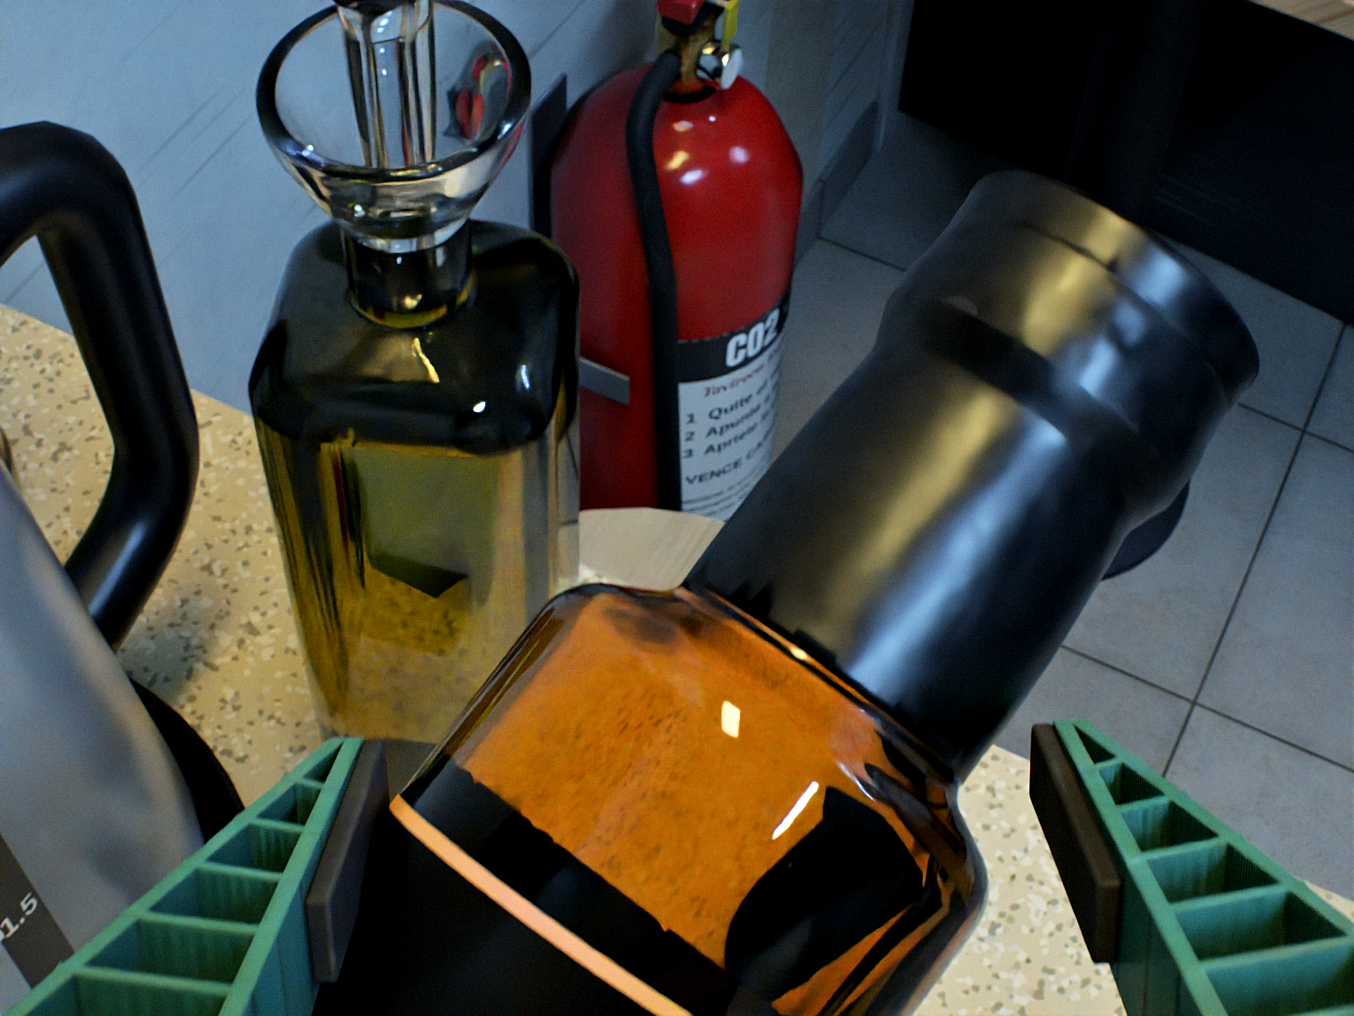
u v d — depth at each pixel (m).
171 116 0.850
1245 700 1.633
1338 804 1.575
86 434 0.612
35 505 0.595
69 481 0.601
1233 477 1.776
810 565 0.170
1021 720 1.617
